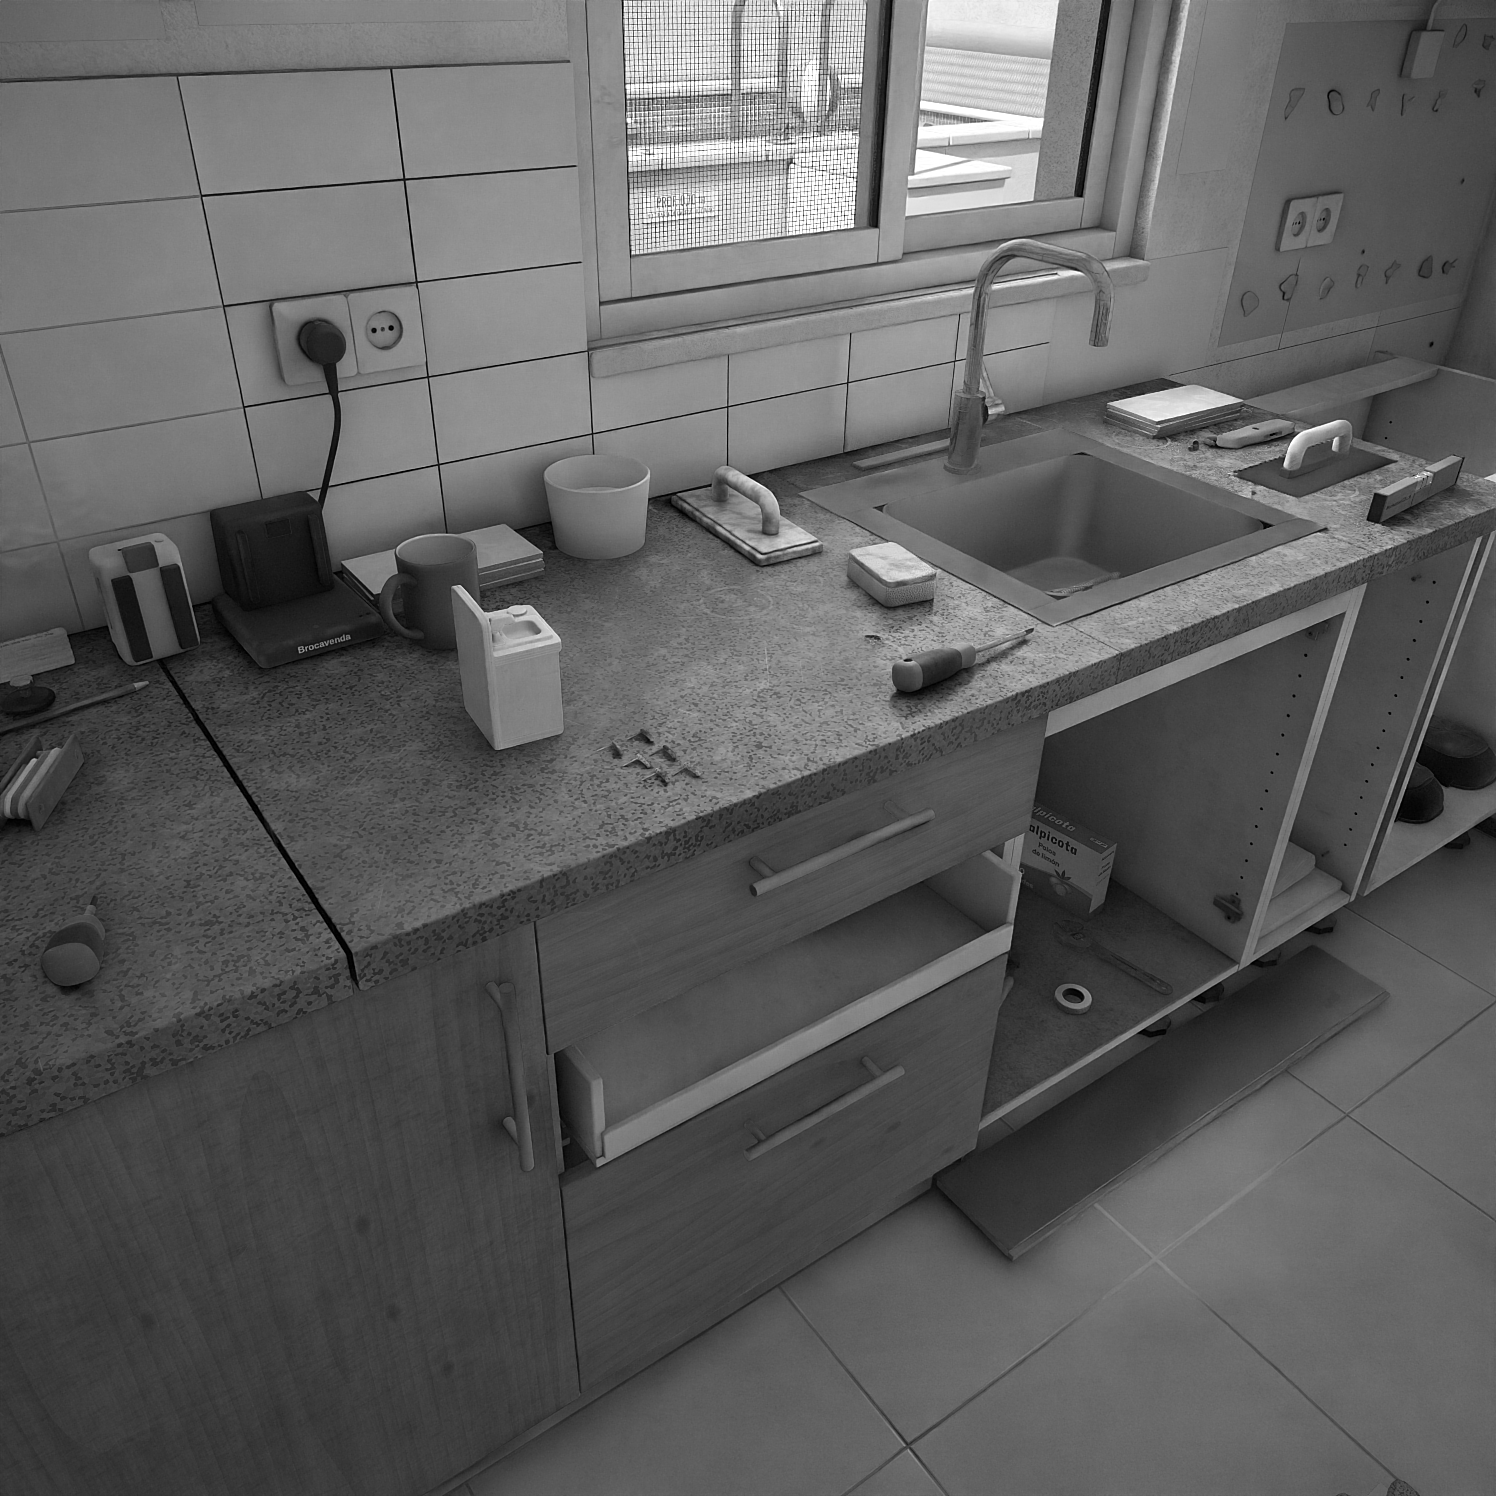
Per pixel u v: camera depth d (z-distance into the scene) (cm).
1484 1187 185.2
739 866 114.6
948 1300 168.1
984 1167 182.4
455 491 147.5
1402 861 221.9
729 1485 147.5
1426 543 160.8
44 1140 85.3
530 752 113.1
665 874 109.4
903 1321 165.5
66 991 86.8
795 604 139.3
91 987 87.1
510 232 137.3
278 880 97.3
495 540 145.4
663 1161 128.6
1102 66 185.4
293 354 128.9
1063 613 138.2
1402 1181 185.8
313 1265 105.7
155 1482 106.5
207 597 136.1
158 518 129.5
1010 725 125.6
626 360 151.9
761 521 154.7
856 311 169.0
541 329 144.5
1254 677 180.4
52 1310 92.1
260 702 119.5
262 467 133.3
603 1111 115.6
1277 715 179.2
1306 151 210.7
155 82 112.5
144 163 114.8
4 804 101.2
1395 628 192.8
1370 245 233.5
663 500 164.1
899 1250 174.4
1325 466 179.3
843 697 122.4
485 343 141.4
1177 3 182.3
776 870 118.0
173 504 129.7
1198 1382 159.2
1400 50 213.0
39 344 116.4
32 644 121.8
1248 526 163.5
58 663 124.1
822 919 125.7
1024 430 190.4
